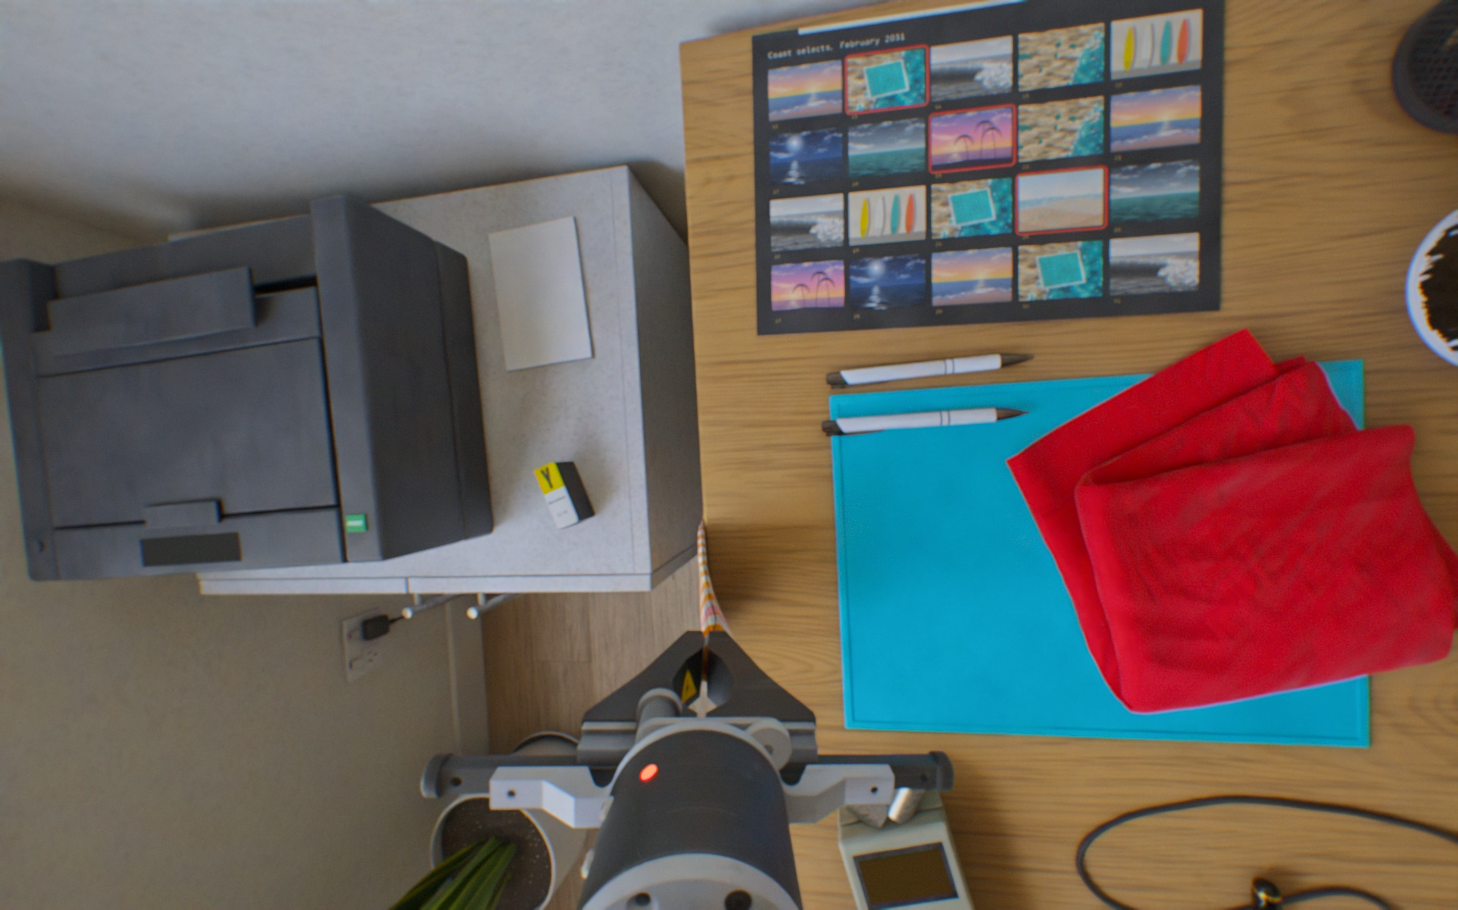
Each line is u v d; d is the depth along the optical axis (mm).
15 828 549
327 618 890
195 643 708
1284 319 315
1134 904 342
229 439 441
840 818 358
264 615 794
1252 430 307
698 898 107
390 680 1008
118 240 650
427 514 468
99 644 617
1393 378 307
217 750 727
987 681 350
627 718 185
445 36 380
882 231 350
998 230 338
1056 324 336
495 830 1003
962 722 354
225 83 414
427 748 1088
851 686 365
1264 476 299
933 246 345
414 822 1047
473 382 542
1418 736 312
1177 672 311
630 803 133
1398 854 316
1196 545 311
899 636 358
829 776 171
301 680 843
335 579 603
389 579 591
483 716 1238
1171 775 335
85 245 621
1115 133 325
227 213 617
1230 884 332
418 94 437
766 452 371
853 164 352
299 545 433
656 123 491
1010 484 343
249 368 435
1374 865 318
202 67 397
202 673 714
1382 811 317
